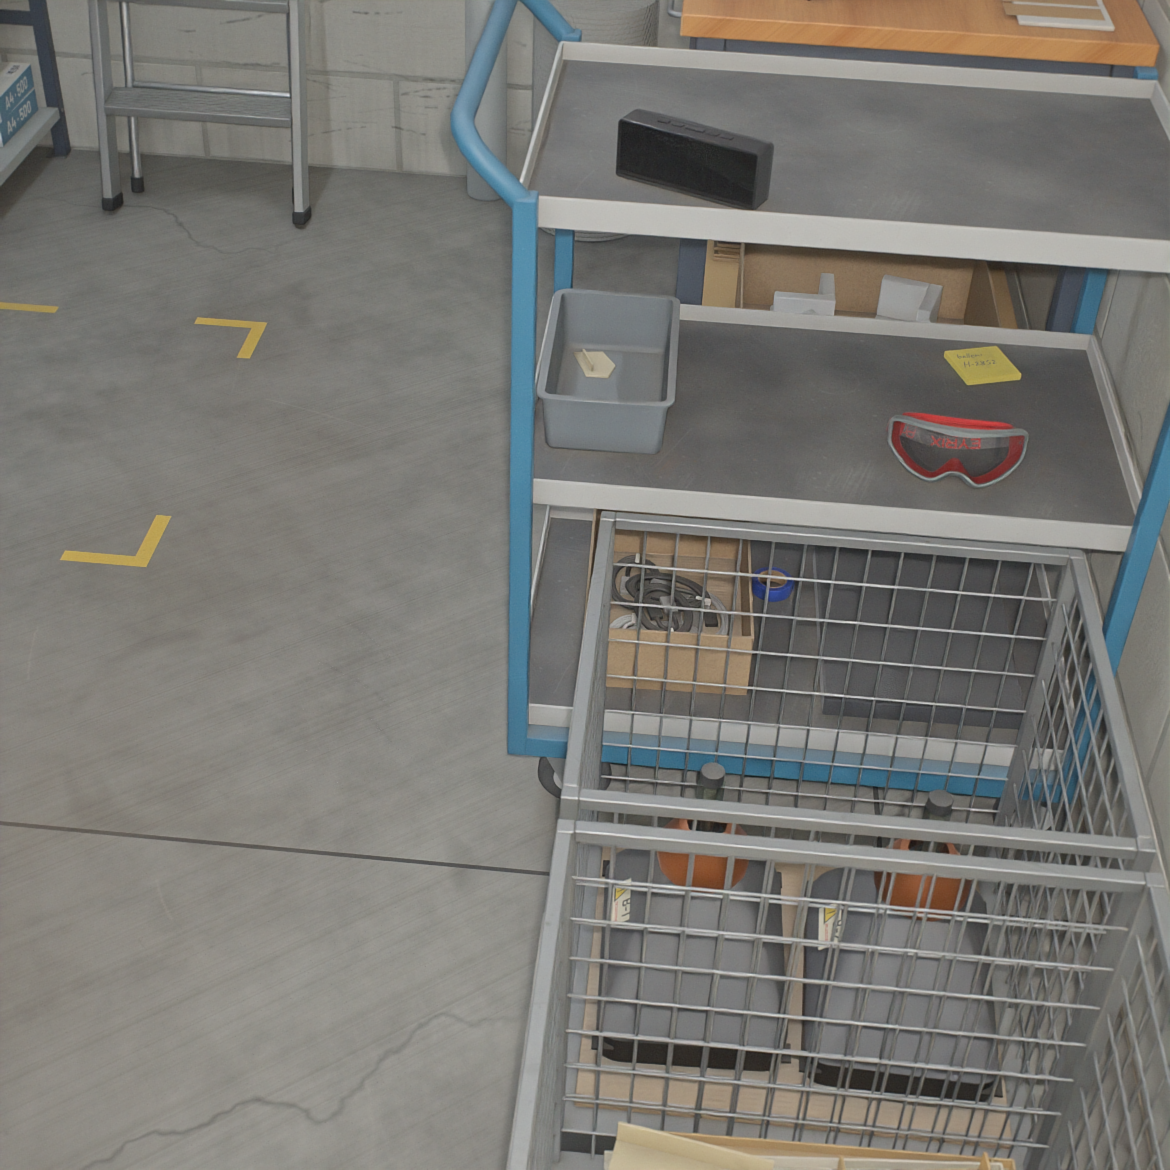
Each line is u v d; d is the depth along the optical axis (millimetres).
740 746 2120
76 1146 1812
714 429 2038
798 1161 1583
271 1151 1815
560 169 1790
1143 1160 1844
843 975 1778
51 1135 1822
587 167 1797
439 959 2031
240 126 3794
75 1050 1910
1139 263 1670
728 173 1710
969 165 1835
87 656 2453
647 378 2124
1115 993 1486
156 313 3270
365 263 3468
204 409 2999
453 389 3083
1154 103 1996
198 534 2701
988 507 1925
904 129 1909
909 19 2179
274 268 3436
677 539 1808
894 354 2199
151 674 2427
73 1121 1836
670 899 1777
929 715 2138
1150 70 2006
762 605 2329
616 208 1686
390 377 3109
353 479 2840
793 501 1887
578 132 1871
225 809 2218
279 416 2989
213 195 3699
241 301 3320
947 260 2794
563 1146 1818
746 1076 1817
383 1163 1808
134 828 2185
